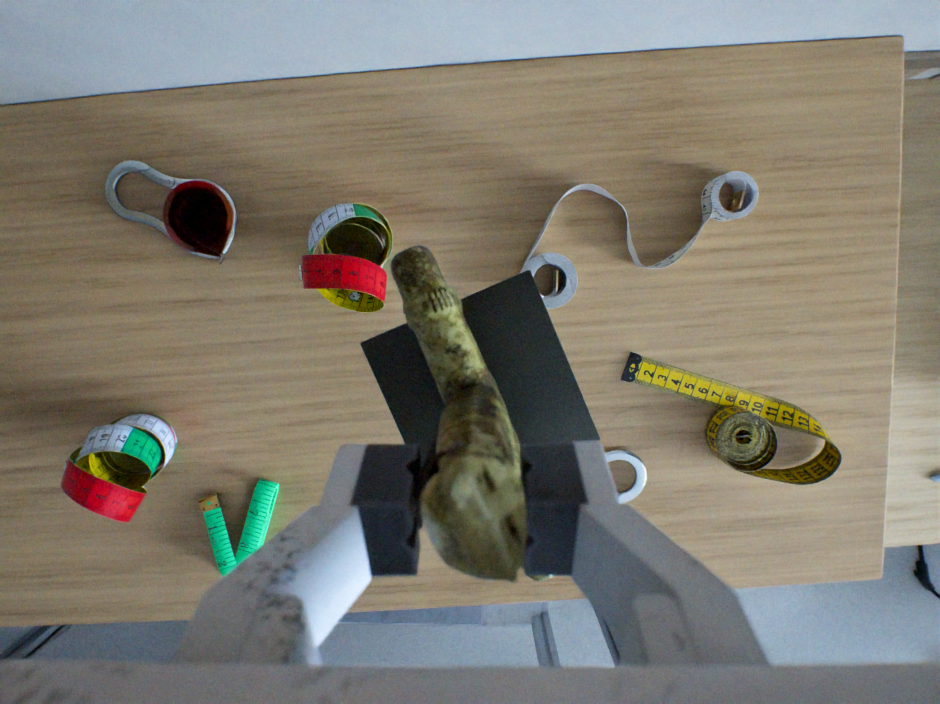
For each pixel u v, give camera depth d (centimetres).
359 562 8.9
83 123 34.5
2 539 38.7
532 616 128.1
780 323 35.8
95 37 26.9
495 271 35.6
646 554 7.4
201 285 35.9
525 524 7.9
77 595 39.3
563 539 8.8
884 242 35.0
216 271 35.8
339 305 32.6
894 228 34.8
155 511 38.2
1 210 35.3
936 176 43.1
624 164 34.5
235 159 34.7
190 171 34.9
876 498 37.5
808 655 145.3
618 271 35.5
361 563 9.0
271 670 5.5
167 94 34.2
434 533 7.3
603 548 8.1
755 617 143.8
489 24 28.9
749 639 6.2
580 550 8.7
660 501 37.7
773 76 33.6
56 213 35.3
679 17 29.4
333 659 147.0
